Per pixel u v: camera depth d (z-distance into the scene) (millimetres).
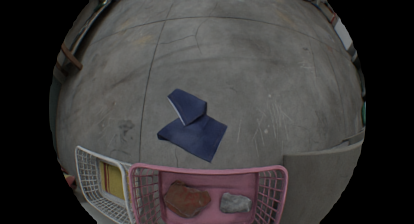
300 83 744
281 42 838
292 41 848
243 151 646
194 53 805
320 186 270
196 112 665
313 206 252
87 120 699
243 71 765
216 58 791
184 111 692
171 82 753
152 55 813
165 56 806
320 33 931
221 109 706
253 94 725
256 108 704
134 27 923
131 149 652
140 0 1101
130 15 1001
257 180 582
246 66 774
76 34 814
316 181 306
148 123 692
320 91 728
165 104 719
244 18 907
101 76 794
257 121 685
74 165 586
